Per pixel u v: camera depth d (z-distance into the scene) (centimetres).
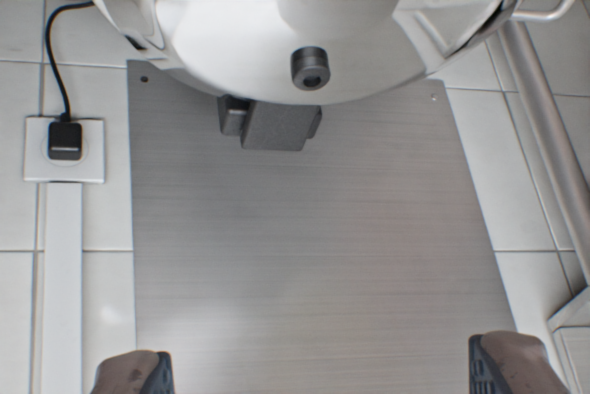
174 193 90.6
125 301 82.9
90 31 101.3
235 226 90.2
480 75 114.6
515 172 106.0
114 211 88.3
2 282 80.8
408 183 99.7
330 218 94.0
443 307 91.2
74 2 103.2
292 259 89.7
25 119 91.8
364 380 84.0
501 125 110.1
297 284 88.2
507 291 95.4
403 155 102.0
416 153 102.7
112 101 96.2
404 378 85.2
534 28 123.2
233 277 86.7
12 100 92.8
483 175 104.4
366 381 84.0
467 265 95.2
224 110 81.2
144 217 88.0
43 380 74.4
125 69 99.3
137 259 85.1
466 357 88.4
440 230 97.0
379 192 97.8
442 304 91.4
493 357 14.3
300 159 97.6
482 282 94.4
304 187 95.5
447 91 111.1
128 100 96.0
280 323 85.1
